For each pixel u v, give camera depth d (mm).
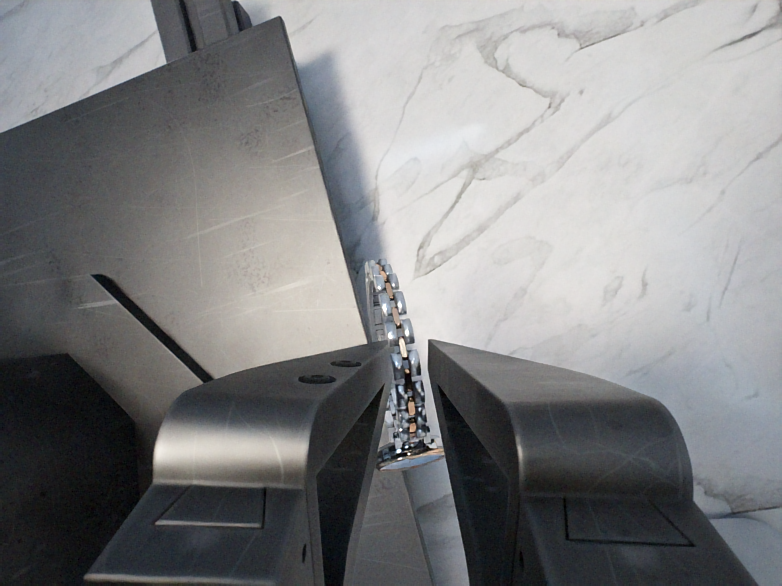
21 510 166
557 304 235
